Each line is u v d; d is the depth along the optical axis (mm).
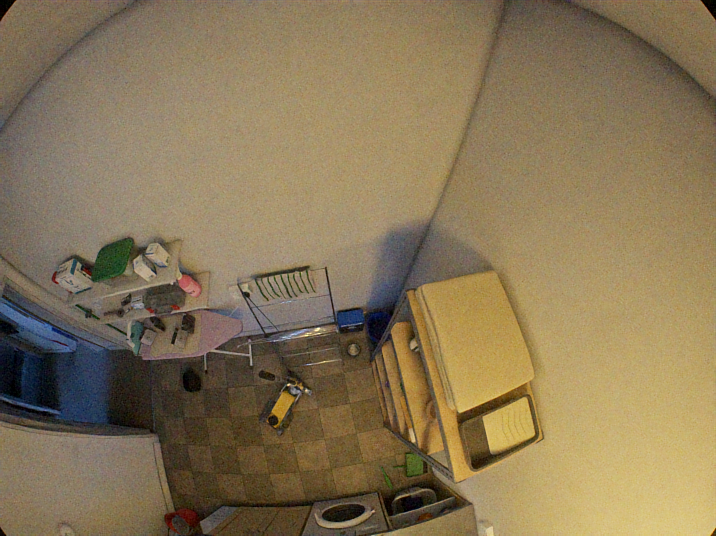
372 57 547
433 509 1259
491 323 705
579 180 420
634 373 297
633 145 242
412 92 670
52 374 1776
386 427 1919
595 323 430
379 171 969
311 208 1082
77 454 700
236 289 1510
